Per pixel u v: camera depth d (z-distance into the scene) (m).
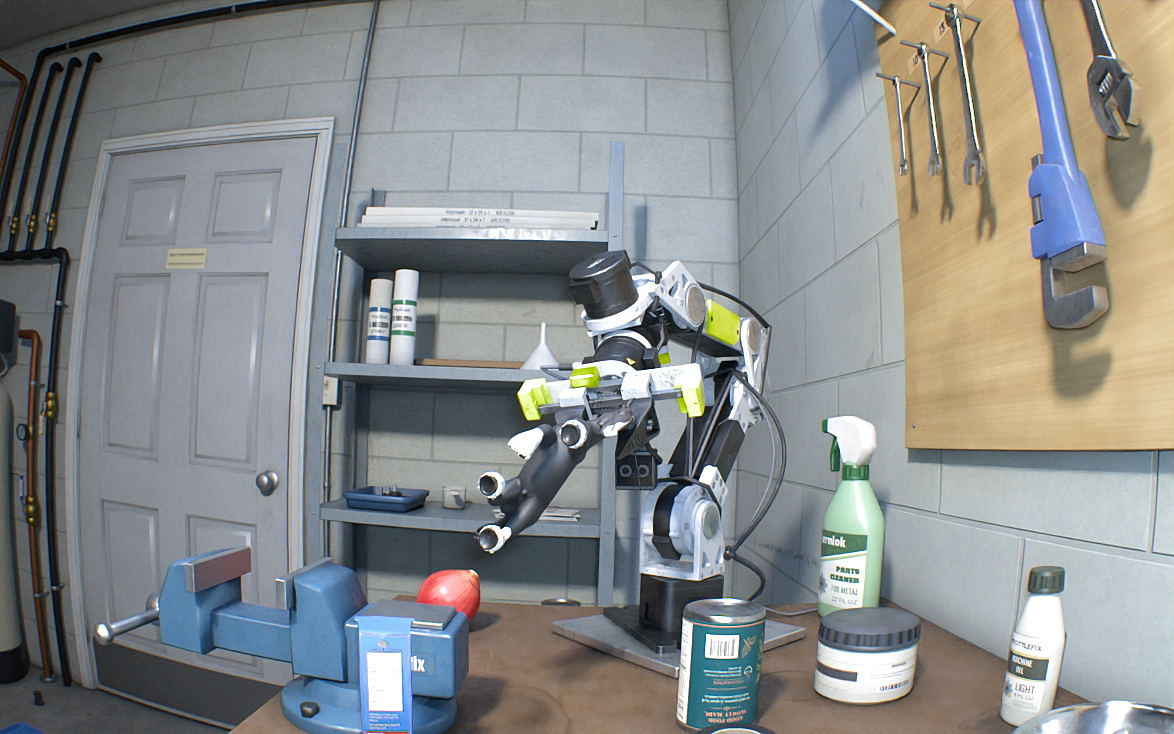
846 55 1.154
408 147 2.204
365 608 0.537
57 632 1.913
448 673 0.486
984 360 0.685
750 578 1.803
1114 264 0.456
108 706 1.855
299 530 2.032
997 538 0.654
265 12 2.282
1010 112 0.610
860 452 0.843
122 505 2.068
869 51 1.043
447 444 2.088
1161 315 0.395
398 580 2.035
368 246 1.834
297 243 2.166
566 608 0.925
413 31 2.260
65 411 2.095
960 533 0.740
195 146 2.224
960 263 0.744
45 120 2.247
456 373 1.712
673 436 2.090
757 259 1.902
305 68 2.247
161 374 2.119
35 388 2.032
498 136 2.207
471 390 2.108
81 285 2.136
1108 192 0.459
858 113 1.116
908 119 0.873
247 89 2.240
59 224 2.186
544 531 1.665
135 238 2.186
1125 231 0.439
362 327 2.119
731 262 2.155
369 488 1.927
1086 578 0.483
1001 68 0.617
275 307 2.140
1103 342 0.473
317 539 1.656
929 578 0.806
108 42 2.287
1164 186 0.384
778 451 1.620
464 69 2.239
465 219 1.809
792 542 1.450
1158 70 0.369
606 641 0.728
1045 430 0.557
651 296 0.708
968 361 0.722
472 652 0.704
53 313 2.141
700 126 2.211
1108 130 0.399
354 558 2.022
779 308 1.663
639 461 0.747
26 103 2.185
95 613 2.001
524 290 2.145
